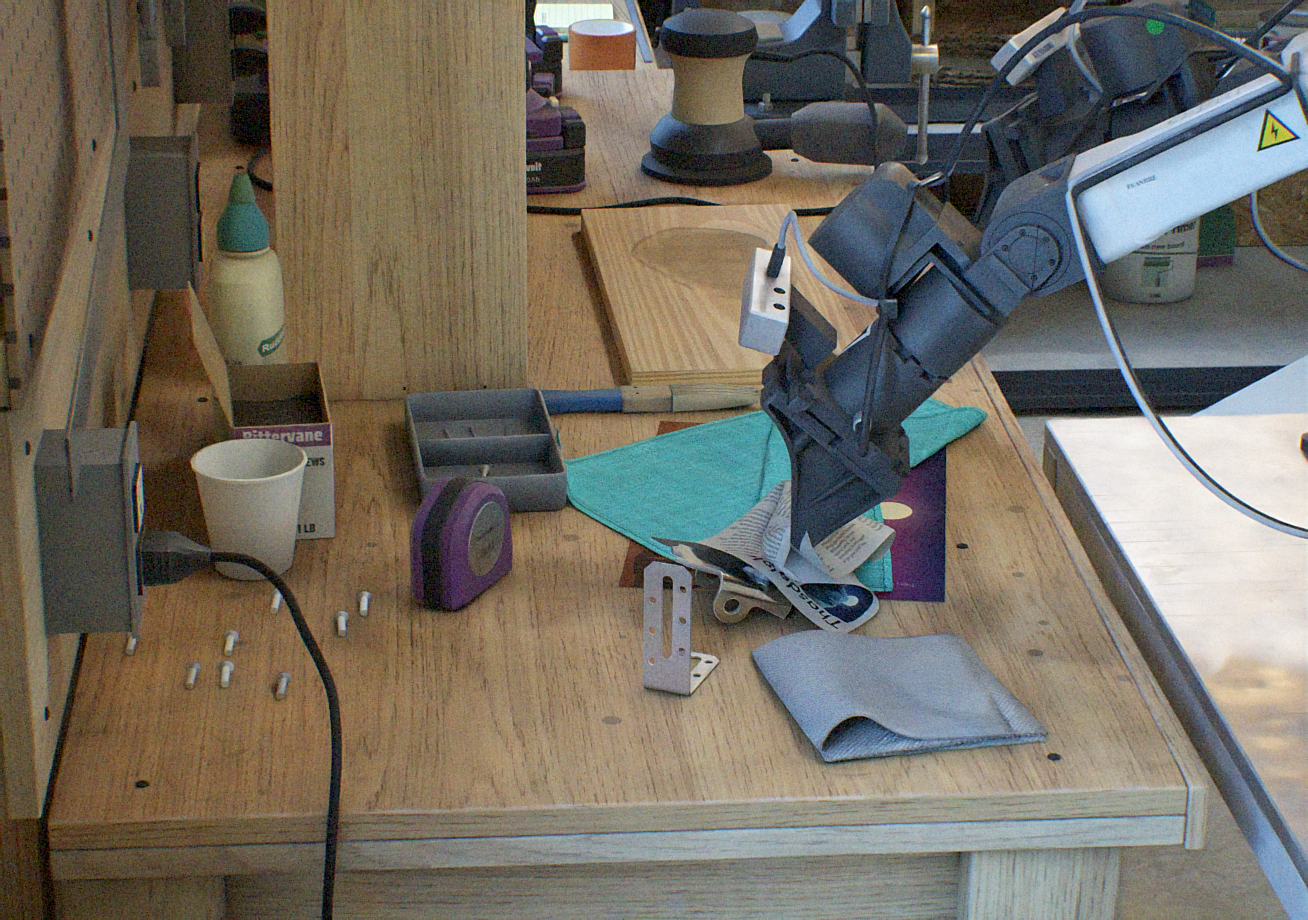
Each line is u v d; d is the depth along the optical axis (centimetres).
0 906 185.0
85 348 159.7
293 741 177.2
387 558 201.7
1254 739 184.7
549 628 191.9
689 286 248.3
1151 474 224.0
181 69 274.3
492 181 223.2
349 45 218.5
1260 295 509.6
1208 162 176.0
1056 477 231.5
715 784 172.9
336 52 218.7
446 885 178.2
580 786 172.5
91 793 171.1
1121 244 178.0
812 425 186.5
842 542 197.2
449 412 223.1
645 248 257.4
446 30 218.7
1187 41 216.1
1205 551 211.0
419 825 170.1
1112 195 177.3
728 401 227.1
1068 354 481.7
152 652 188.0
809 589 194.8
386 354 227.4
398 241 224.2
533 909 179.3
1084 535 222.9
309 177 221.9
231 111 291.1
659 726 179.5
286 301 225.2
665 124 282.8
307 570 199.7
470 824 170.3
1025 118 222.0
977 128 462.0
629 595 196.7
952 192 536.4
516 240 225.0
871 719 179.4
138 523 170.9
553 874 178.5
